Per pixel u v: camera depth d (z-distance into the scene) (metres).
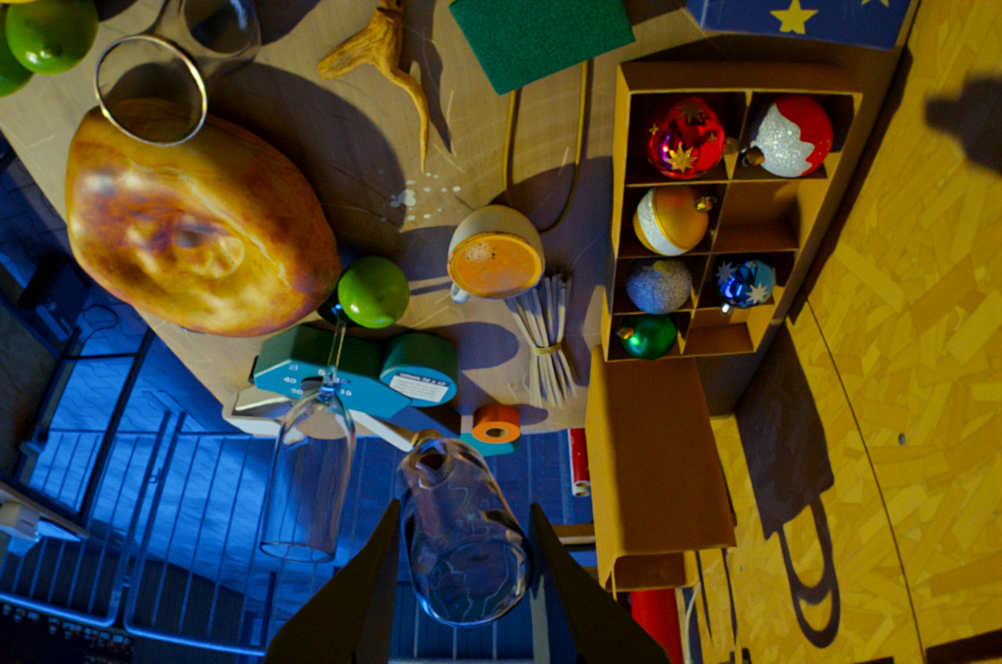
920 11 0.240
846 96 0.273
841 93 0.258
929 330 0.279
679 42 0.275
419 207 0.374
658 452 0.439
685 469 0.428
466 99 0.307
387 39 0.260
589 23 0.245
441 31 0.272
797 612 0.452
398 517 0.170
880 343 0.333
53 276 1.498
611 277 0.393
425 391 0.502
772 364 0.520
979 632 0.216
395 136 0.327
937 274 0.269
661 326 0.422
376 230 0.391
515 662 1.735
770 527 0.526
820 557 0.416
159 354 2.074
